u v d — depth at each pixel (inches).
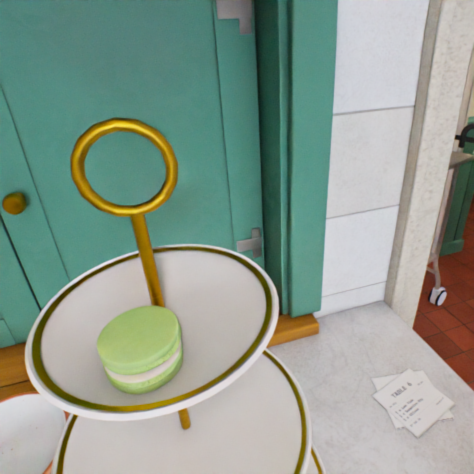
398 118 19.00
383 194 21.06
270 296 9.03
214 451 10.62
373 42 16.65
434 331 74.21
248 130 20.02
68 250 20.23
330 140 17.67
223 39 17.52
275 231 21.11
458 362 66.53
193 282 10.13
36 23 15.09
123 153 18.71
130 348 6.80
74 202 19.11
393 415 17.36
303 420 11.15
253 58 18.35
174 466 10.27
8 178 17.46
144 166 19.34
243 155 20.61
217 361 7.54
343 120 18.09
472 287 86.27
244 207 22.21
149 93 17.77
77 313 9.21
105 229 20.32
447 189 88.02
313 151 17.65
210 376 7.20
